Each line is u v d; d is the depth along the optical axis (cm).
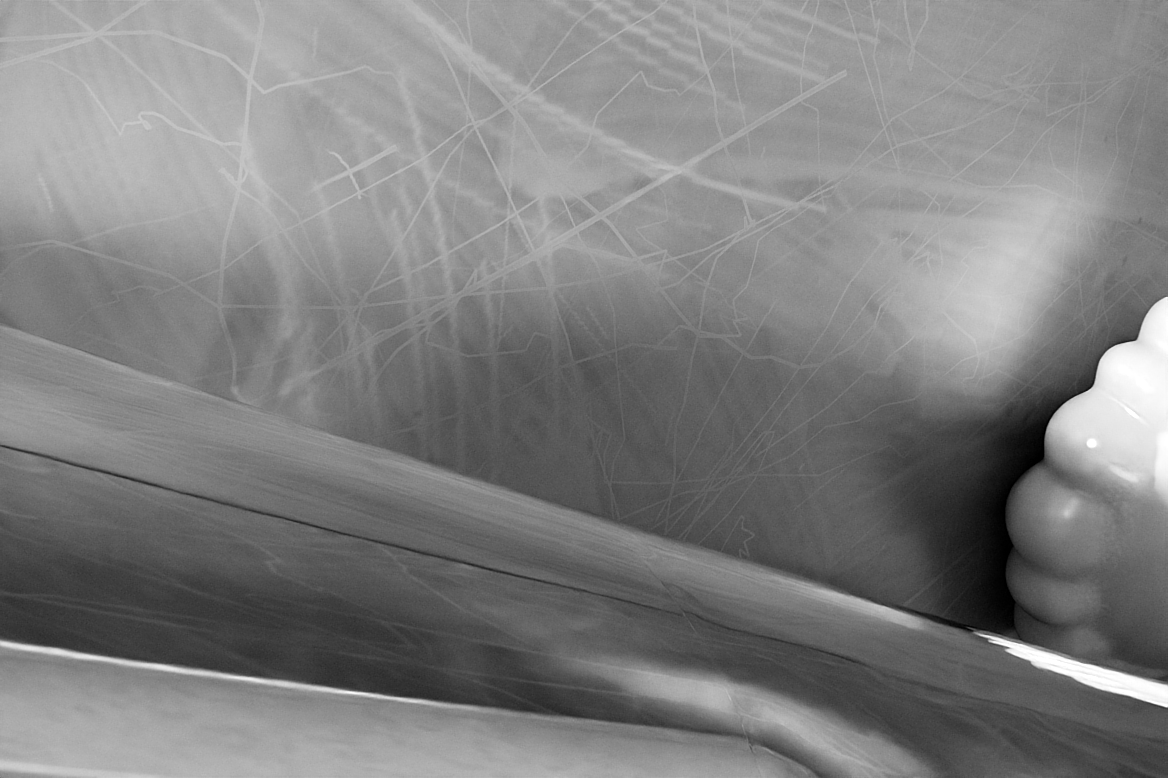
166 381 8.7
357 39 20.9
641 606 8.4
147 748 6.0
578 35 23.3
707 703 7.9
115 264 19.6
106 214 19.3
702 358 27.3
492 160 23.0
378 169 21.7
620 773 7.2
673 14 24.4
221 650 6.5
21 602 6.2
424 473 9.0
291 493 7.7
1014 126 31.1
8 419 7.0
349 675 6.8
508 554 8.3
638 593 8.6
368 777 6.5
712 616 8.7
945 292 31.3
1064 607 34.8
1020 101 31.0
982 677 9.7
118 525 6.8
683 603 8.7
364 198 21.7
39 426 7.1
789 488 30.0
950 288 31.4
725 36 25.2
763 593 9.4
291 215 21.1
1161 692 11.3
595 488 26.5
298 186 21.0
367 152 21.5
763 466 29.3
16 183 18.4
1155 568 33.8
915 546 33.5
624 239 25.2
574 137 23.9
